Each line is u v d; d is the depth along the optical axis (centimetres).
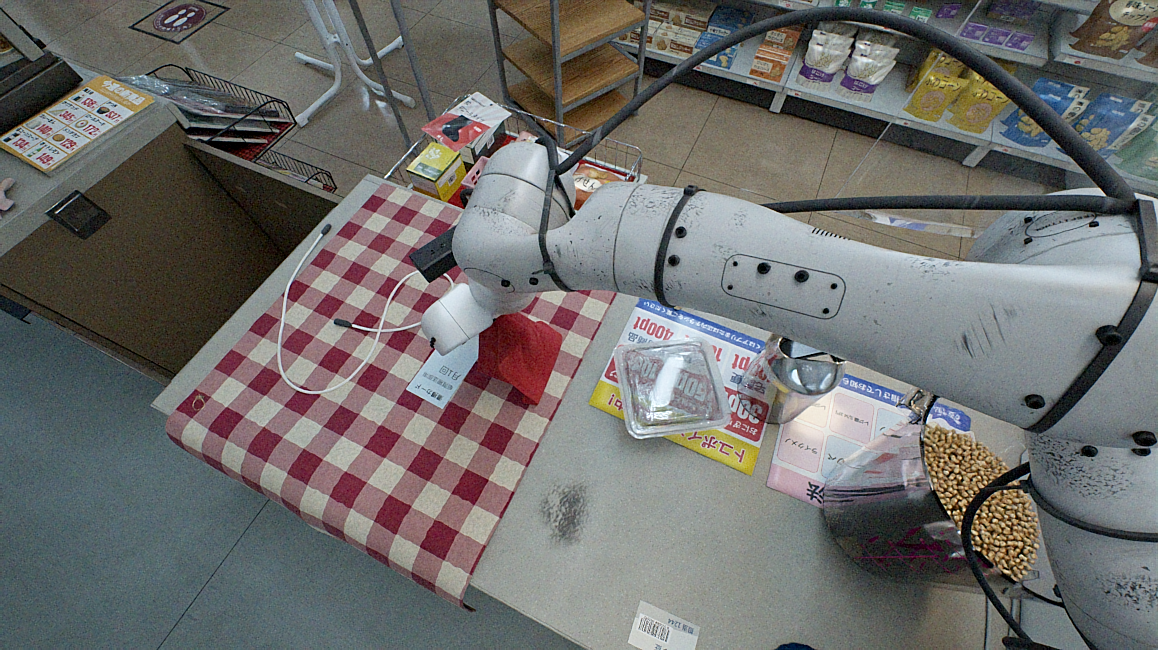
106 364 170.4
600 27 185.4
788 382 63.6
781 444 74.4
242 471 74.1
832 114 221.9
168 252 127.9
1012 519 54.2
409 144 219.8
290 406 77.5
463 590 65.4
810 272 22.1
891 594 64.7
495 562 66.9
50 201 102.1
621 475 72.4
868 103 212.6
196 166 126.2
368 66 252.4
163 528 144.2
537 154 30.9
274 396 78.4
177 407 77.5
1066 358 18.1
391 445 74.5
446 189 124.3
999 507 54.2
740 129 227.1
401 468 72.6
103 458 154.4
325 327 84.7
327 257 92.0
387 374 80.0
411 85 244.5
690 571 66.2
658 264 25.8
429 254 51.3
